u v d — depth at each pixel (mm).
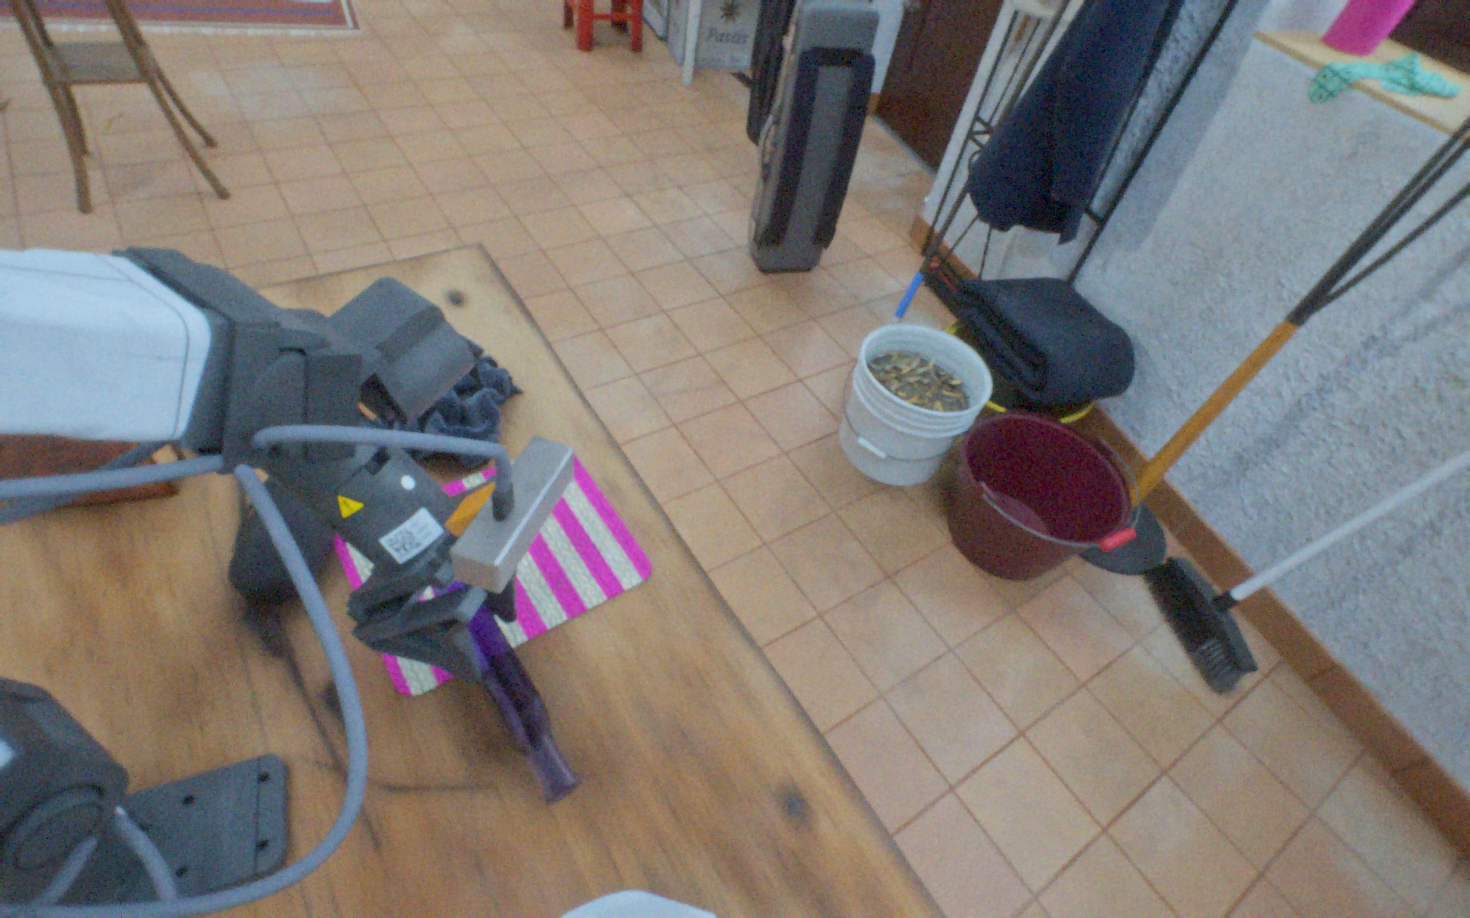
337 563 570
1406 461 1355
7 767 304
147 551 553
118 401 268
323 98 2581
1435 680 1379
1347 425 1430
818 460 1796
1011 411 1675
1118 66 1425
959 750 1363
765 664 570
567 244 2229
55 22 2619
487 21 3251
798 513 1677
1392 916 1291
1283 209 1466
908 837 1247
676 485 1676
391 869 444
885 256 2467
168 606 528
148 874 416
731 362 1986
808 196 2120
